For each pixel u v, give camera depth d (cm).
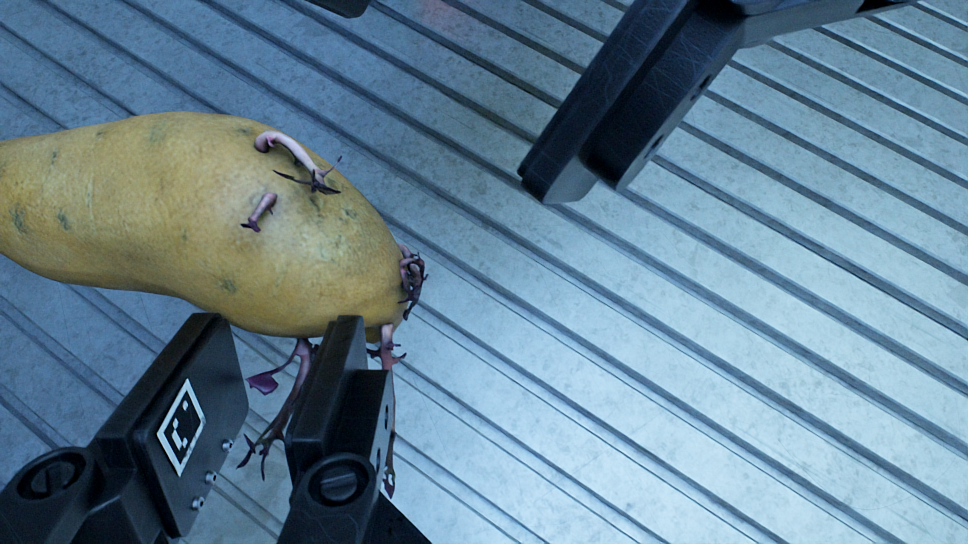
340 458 9.0
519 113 41.2
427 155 39.8
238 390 13.0
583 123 8.5
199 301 12.7
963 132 41.4
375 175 39.1
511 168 39.5
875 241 38.1
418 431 33.1
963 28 45.7
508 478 32.2
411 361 34.5
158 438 9.6
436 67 42.5
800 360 35.1
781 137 40.9
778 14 8.0
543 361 34.7
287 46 43.6
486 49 43.2
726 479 32.4
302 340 14.2
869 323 36.0
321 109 41.0
